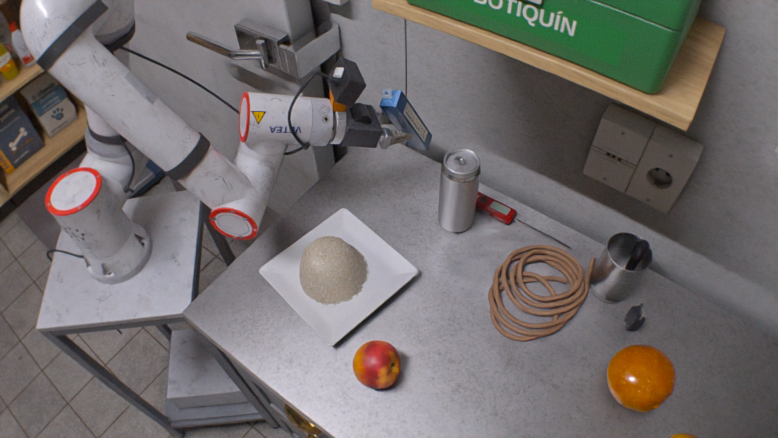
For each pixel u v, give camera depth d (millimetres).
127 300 967
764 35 517
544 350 793
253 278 896
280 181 1430
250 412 1486
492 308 826
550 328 804
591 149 760
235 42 1084
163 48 1323
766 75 546
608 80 476
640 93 464
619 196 839
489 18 514
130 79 646
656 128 693
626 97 471
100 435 1579
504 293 860
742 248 736
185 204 1113
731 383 733
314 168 1254
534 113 837
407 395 760
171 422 1484
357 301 852
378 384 729
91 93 617
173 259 1024
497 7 498
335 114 819
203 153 728
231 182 766
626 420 715
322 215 976
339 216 952
